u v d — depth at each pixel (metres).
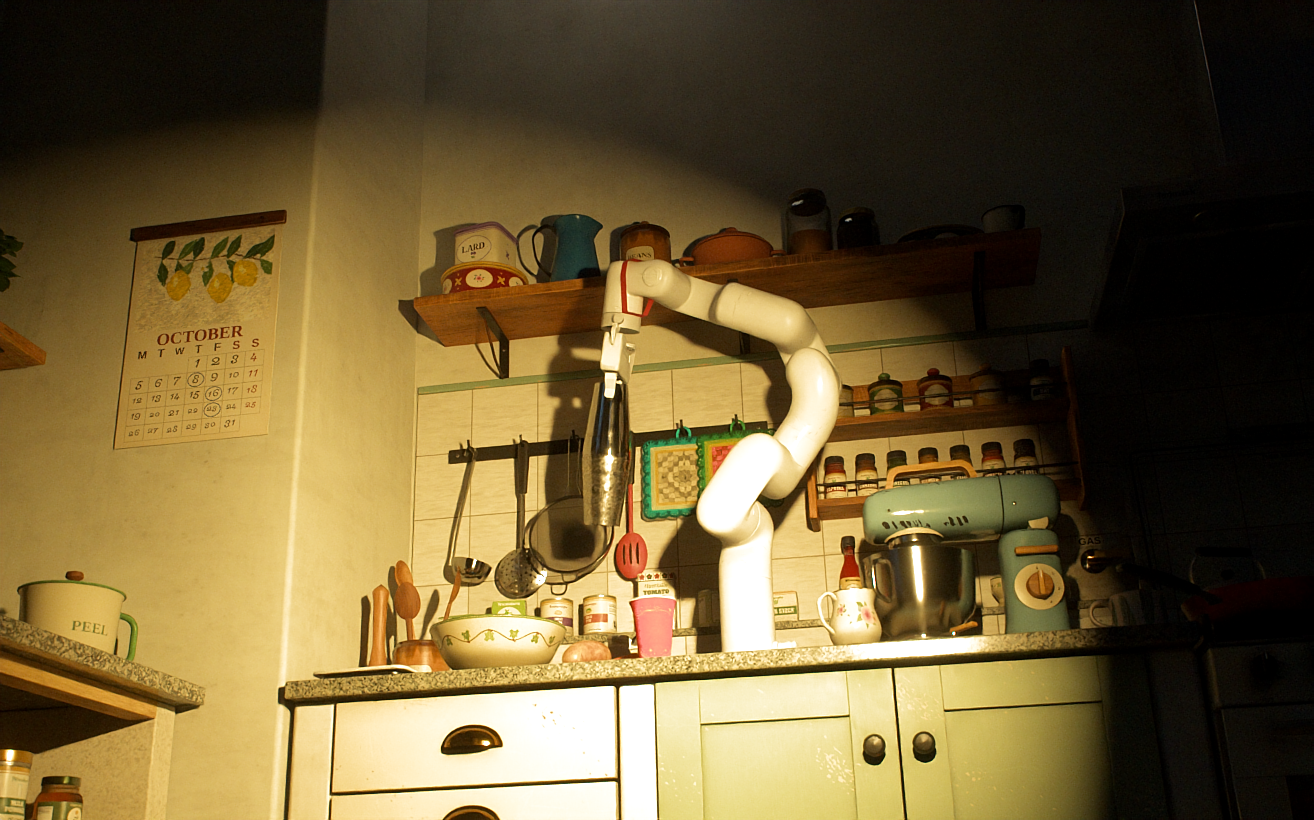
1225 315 2.766
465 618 2.259
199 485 2.456
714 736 2.155
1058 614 2.297
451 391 3.054
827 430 2.421
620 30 3.307
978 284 2.874
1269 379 2.729
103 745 2.247
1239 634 2.136
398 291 3.035
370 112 2.961
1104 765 2.036
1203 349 2.774
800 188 3.074
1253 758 1.951
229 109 2.729
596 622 2.740
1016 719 2.081
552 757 2.183
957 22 3.143
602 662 2.192
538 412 2.998
